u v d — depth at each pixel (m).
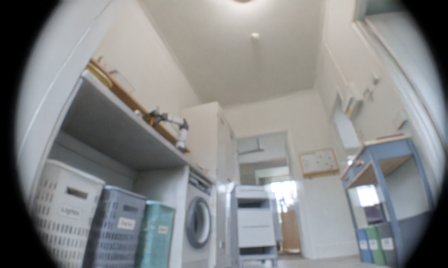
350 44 1.856
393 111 1.345
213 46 2.751
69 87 0.694
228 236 2.280
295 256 2.988
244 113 3.821
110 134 1.166
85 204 0.731
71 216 0.660
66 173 0.668
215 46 2.752
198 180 1.838
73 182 0.693
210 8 2.272
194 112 2.810
